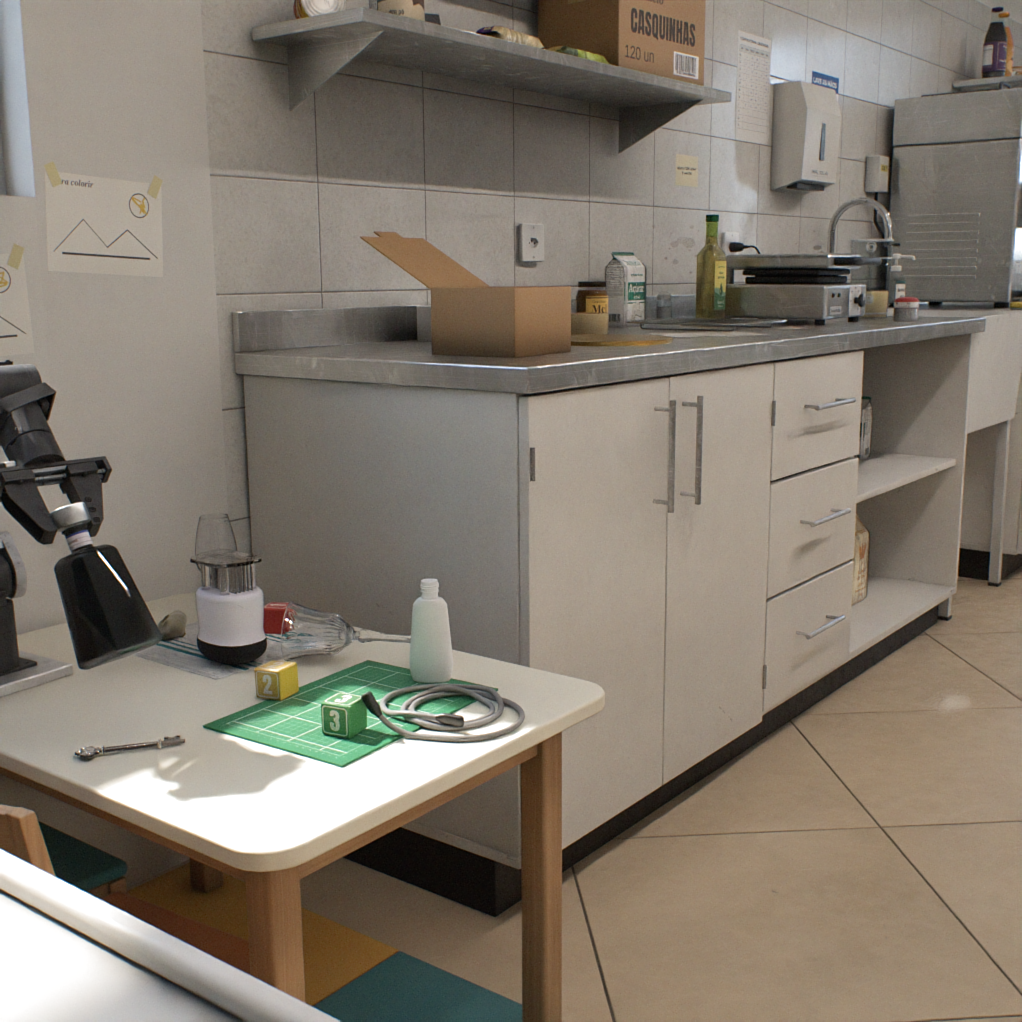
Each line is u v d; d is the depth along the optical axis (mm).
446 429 1904
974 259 4228
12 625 1624
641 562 2111
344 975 1837
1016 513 4057
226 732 1440
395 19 2012
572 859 2176
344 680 1620
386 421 1979
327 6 2072
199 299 2096
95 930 533
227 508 2195
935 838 2275
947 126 4217
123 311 1980
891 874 2141
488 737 1416
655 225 3229
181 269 2060
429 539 1963
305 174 2252
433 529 1954
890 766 2607
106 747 1381
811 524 2587
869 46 4189
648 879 2130
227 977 486
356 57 2284
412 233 2496
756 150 3627
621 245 3112
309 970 1850
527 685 1604
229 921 1992
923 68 4603
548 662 1919
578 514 1939
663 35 2698
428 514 1955
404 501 1983
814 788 2499
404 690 1564
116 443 1997
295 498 2141
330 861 1291
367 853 2173
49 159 1848
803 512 2626
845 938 1938
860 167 4243
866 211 4328
